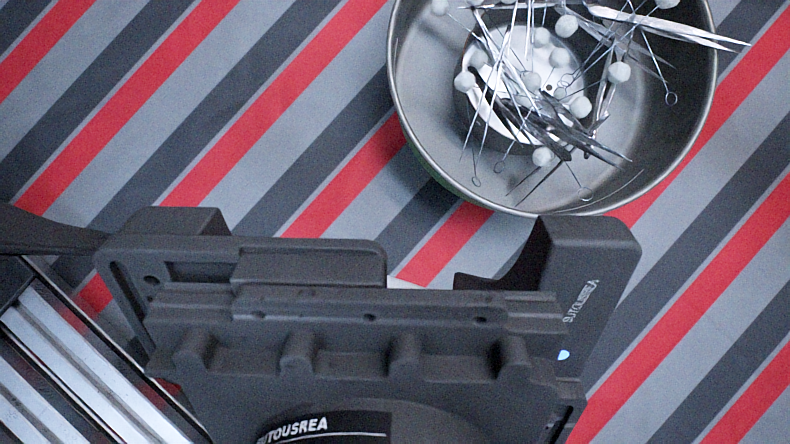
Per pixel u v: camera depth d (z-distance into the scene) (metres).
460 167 0.391
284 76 0.395
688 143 0.304
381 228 0.391
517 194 0.390
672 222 0.390
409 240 0.391
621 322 0.388
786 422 0.384
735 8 0.395
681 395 0.386
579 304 0.097
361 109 0.394
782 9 0.395
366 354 0.080
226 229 0.099
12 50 0.397
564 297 0.095
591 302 0.096
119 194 0.393
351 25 0.396
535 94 0.342
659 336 0.387
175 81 0.396
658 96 0.367
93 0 0.398
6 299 0.345
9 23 0.398
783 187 0.390
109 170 0.394
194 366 0.075
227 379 0.077
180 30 0.397
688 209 0.390
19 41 0.397
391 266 0.390
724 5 0.395
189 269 0.087
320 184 0.392
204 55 0.396
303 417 0.080
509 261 0.390
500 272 0.389
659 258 0.389
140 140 0.394
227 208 0.392
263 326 0.076
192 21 0.397
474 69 0.379
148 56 0.396
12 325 0.350
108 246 0.082
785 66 0.393
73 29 0.397
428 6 0.392
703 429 0.385
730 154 0.391
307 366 0.074
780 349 0.386
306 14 0.397
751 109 0.392
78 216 0.393
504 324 0.074
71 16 0.398
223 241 0.083
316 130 0.394
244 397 0.081
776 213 0.390
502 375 0.074
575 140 0.315
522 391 0.077
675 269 0.389
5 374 0.349
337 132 0.394
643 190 0.303
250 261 0.081
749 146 0.391
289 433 0.078
